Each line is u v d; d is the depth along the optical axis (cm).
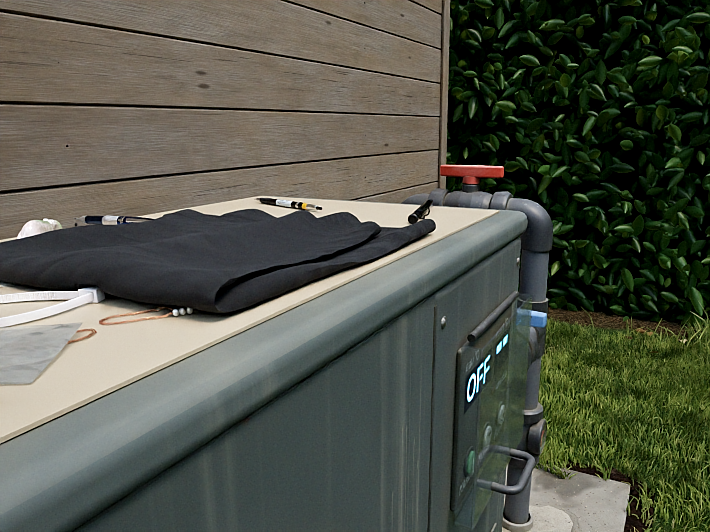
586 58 248.1
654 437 158.2
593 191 257.1
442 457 52.5
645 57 239.4
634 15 236.4
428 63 202.8
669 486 134.4
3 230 79.7
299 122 138.8
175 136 105.3
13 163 79.7
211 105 112.4
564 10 251.6
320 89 145.1
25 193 81.9
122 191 96.6
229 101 116.7
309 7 137.4
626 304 262.8
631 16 236.8
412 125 196.4
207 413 23.0
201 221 55.1
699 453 145.0
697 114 229.2
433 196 113.2
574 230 269.3
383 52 172.5
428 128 209.0
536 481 137.0
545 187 262.9
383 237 47.5
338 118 154.2
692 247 240.3
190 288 29.4
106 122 92.2
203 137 111.5
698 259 246.5
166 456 21.3
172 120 104.2
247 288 31.5
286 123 134.3
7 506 16.2
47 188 85.1
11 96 78.4
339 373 33.6
